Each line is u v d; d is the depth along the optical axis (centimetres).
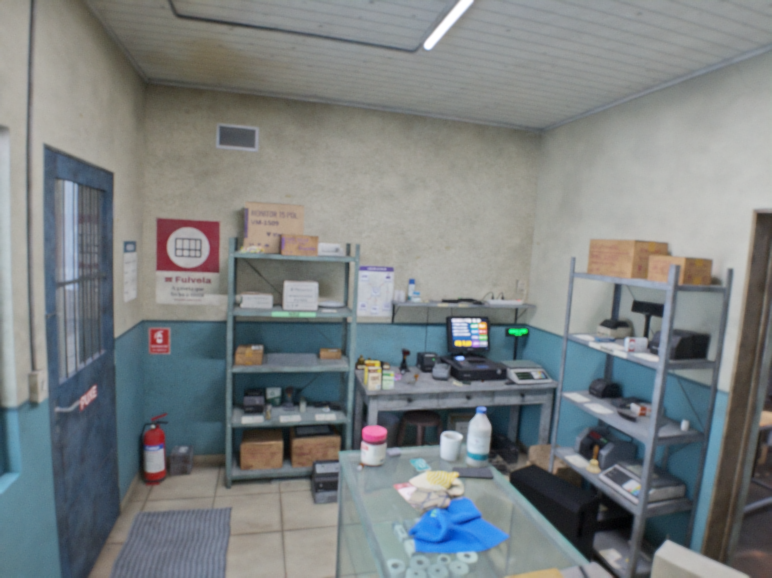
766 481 361.6
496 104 333.2
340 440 378.2
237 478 320.5
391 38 233.9
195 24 226.1
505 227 395.0
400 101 340.4
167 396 340.3
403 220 371.1
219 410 351.4
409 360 386.7
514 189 393.0
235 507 297.8
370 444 173.8
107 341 255.5
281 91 330.4
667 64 239.1
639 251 250.7
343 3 200.4
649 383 274.1
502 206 392.0
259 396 336.8
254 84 317.1
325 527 283.0
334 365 333.4
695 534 237.3
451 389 326.8
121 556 240.6
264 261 347.1
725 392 225.7
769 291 219.6
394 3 198.1
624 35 211.4
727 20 187.3
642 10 187.3
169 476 329.9
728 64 224.3
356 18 214.0
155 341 333.3
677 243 257.3
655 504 235.6
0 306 151.9
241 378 352.9
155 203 322.8
